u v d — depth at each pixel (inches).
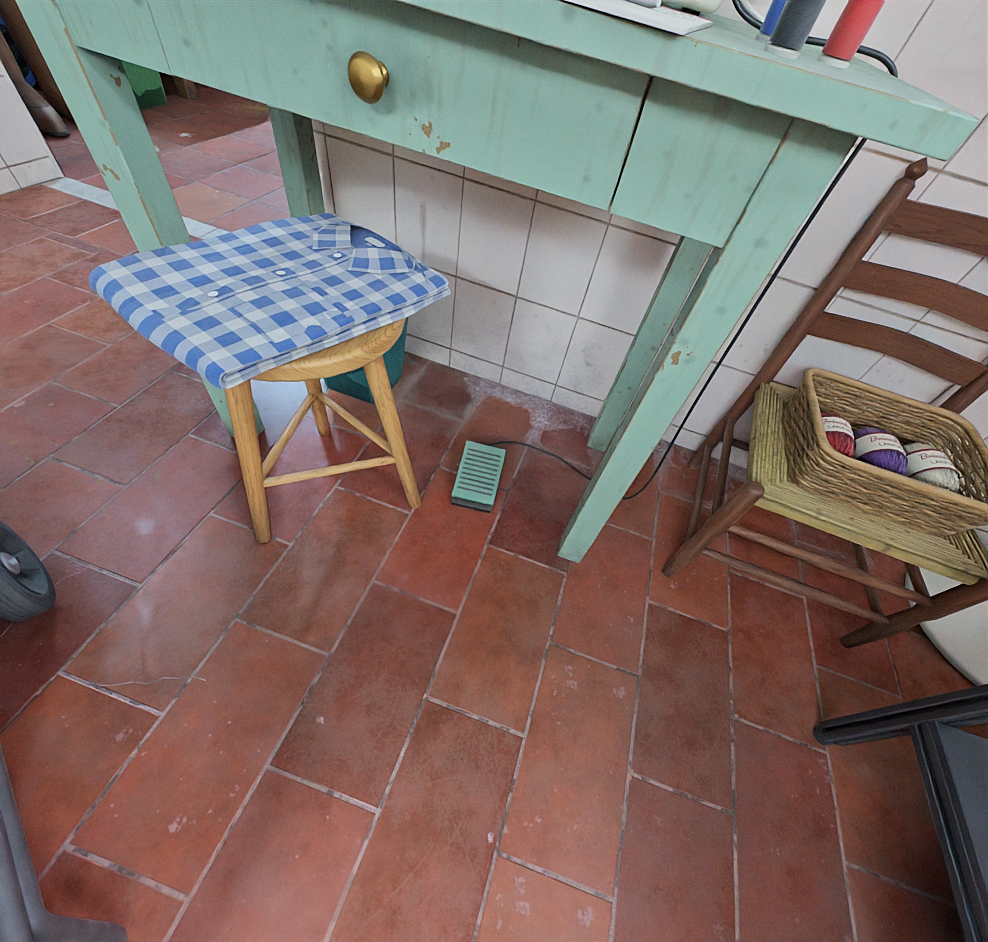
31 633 26.24
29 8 17.45
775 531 41.54
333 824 23.26
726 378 39.46
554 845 24.29
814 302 30.69
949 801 21.26
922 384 34.83
